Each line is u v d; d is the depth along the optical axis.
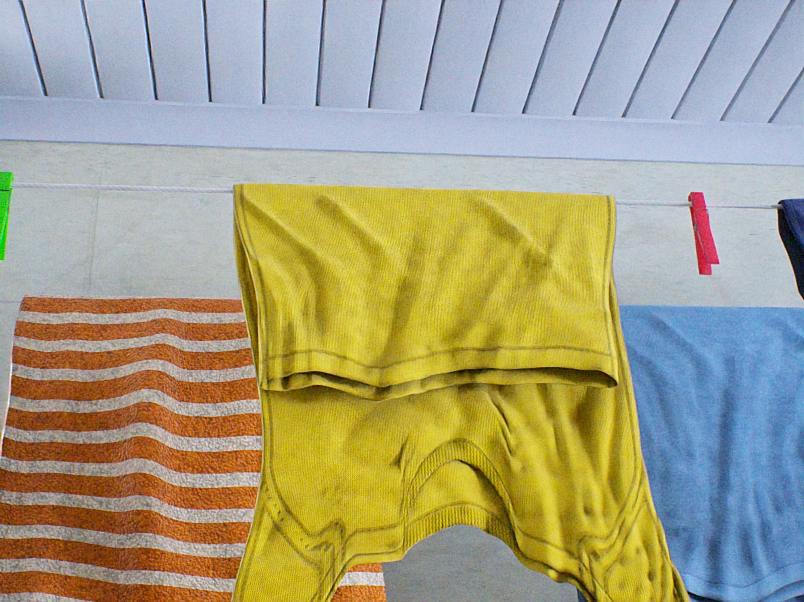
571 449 0.813
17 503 0.919
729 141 1.385
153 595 0.884
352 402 0.810
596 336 0.817
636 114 1.354
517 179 1.346
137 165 1.295
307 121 1.323
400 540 0.772
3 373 1.161
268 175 1.309
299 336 0.795
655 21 1.208
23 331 0.986
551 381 0.809
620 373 0.847
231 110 1.307
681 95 1.325
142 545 0.894
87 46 1.208
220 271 1.244
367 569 0.913
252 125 1.318
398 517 0.774
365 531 0.768
